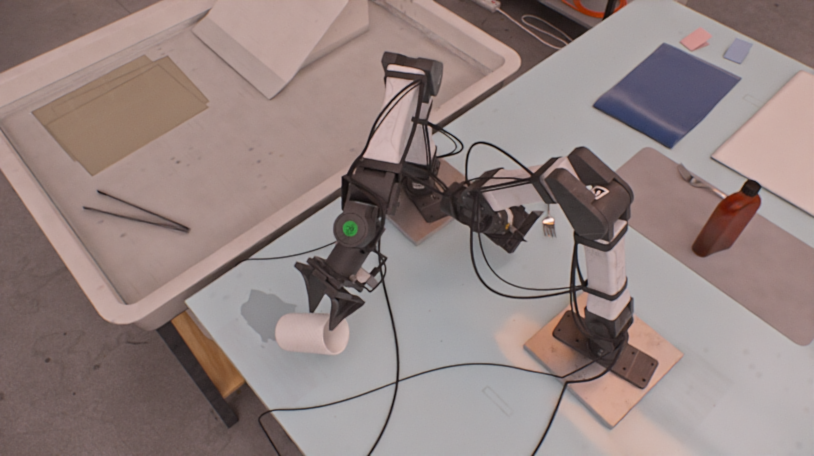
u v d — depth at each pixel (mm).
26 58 3223
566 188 926
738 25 3269
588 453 1114
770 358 1215
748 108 1635
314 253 1386
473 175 1514
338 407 1174
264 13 1928
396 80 1046
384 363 1225
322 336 1040
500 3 3429
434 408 1169
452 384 1197
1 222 2578
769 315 1270
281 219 1445
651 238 1390
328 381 1205
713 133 1583
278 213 1456
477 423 1150
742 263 1346
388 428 1148
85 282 1352
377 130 1032
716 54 1769
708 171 1507
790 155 1521
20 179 1536
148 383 2142
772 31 3234
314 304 1093
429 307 1298
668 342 1222
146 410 2085
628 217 976
